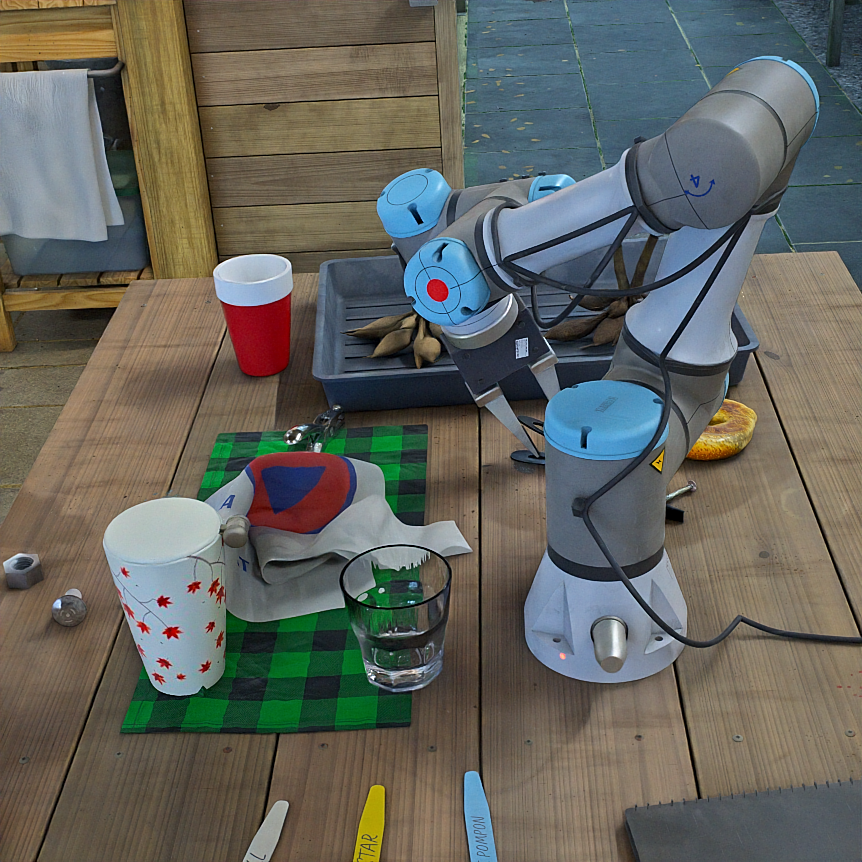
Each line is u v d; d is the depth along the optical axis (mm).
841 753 1007
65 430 1494
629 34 5943
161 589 1034
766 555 1223
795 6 6196
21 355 3550
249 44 3090
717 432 1359
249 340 1544
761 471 1343
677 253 1063
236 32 3078
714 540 1248
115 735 1067
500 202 1102
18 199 3271
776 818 939
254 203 3269
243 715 1076
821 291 1688
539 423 1366
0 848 973
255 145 3201
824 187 4244
